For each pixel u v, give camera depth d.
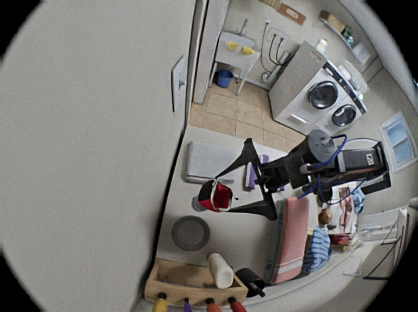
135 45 0.069
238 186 0.447
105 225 0.087
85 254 0.050
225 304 0.174
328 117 1.317
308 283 0.222
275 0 0.514
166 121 0.247
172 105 0.257
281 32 1.052
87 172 0.063
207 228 0.359
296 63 1.206
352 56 0.605
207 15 0.620
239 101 1.890
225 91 1.927
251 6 0.822
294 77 1.293
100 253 0.071
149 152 0.192
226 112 1.751
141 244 0.210
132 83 0.092
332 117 1.252
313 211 0.453
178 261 0.321
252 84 2.165
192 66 0.273
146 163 0.189
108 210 0.094
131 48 0.067
